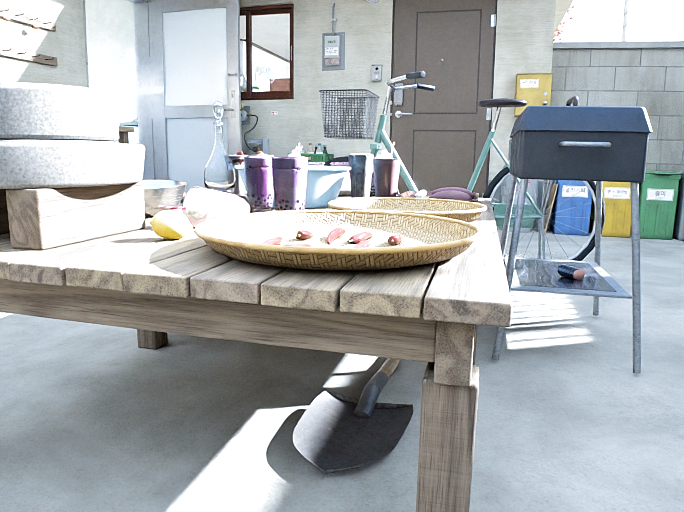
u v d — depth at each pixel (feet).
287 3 15.856
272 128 16.629
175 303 2.382
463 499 2.147
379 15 15.161
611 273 9.135
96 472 3.186
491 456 3.447
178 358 5.063
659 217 13.171
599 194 6.095
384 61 15.365
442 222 3.187
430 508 2.194
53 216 2.749
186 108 15.062
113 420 3.837
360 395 4.339
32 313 2.623
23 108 2.696
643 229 13.317
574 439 3.654
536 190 14.115
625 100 13.895
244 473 3.229
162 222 2.992
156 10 14.756
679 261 10.324
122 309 2.467
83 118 2.913
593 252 11.222
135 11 15.094
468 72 14.818
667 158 13.877
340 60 15.652
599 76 13.956
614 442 3.607
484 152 8.399
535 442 3.619
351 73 15.677
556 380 4.655
